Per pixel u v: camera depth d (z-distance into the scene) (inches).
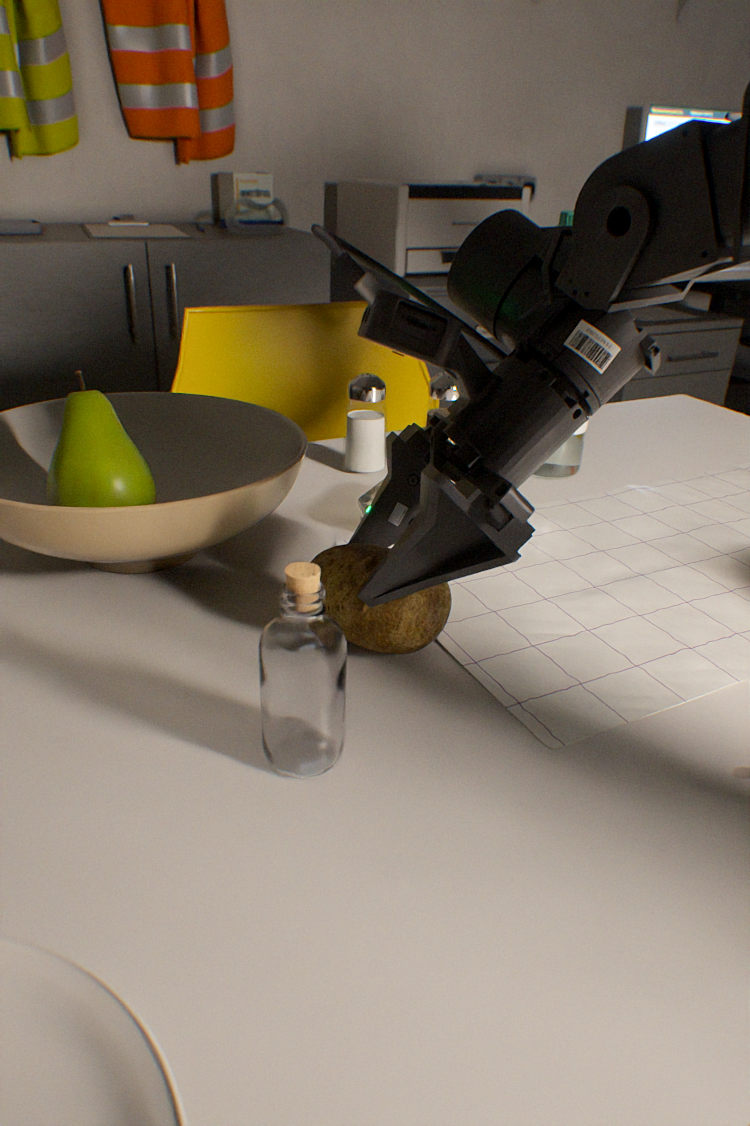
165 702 16.78
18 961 10.65
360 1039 10.61
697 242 14.14
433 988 11.29
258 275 76.54
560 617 20.33
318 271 79.06
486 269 17.61
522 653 18.85
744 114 13.12
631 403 38.46
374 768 15.24
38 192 79.78
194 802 14.28
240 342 44.62
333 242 16.15
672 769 15.52
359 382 27.34
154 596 20.64
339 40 86.51
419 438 19.65
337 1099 9.93
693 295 116.73
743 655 19.09
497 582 21.85
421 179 97.27
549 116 101.45
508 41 94.99
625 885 13.01
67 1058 9.81
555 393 16.75
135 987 11.14
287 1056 10.37
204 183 86.38
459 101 95.35
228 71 80.52
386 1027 10.76
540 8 95.07
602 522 25.76
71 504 19.40
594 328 16.57
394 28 88.55
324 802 14.40
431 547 16.61
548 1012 11.03
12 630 18.99
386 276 17.60
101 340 72.56
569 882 13.02
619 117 106.09
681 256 14.41
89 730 15.91
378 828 13.90
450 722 16.54
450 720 16.60
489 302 17.75
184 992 11.10
